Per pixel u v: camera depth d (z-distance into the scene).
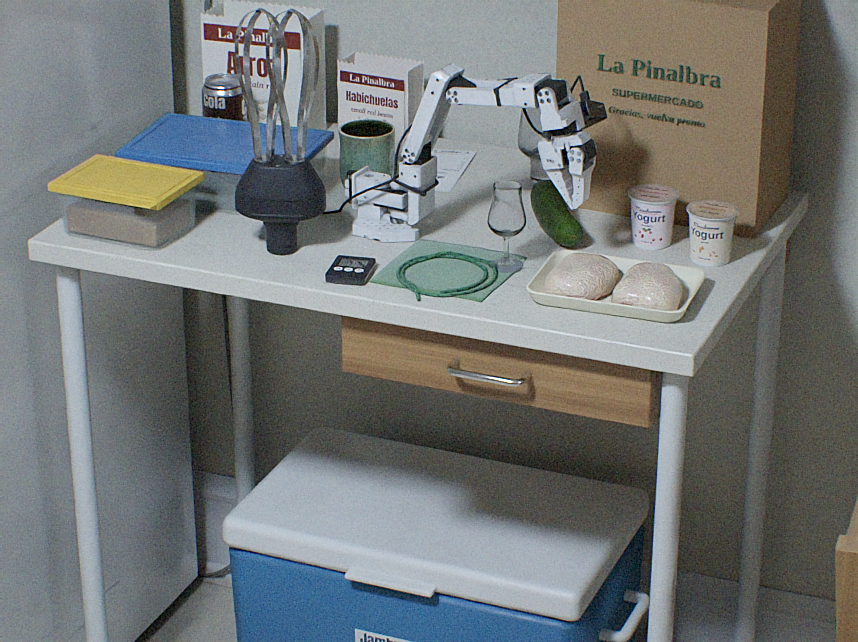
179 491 3.724
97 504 3.224
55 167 3.165
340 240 3.009
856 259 3.222
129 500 3.558
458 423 3.610
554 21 3.256
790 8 2.991
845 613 2.294
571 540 3.282
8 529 3.210
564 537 3.290
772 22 2.912
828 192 3.197
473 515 3.350
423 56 3.363
